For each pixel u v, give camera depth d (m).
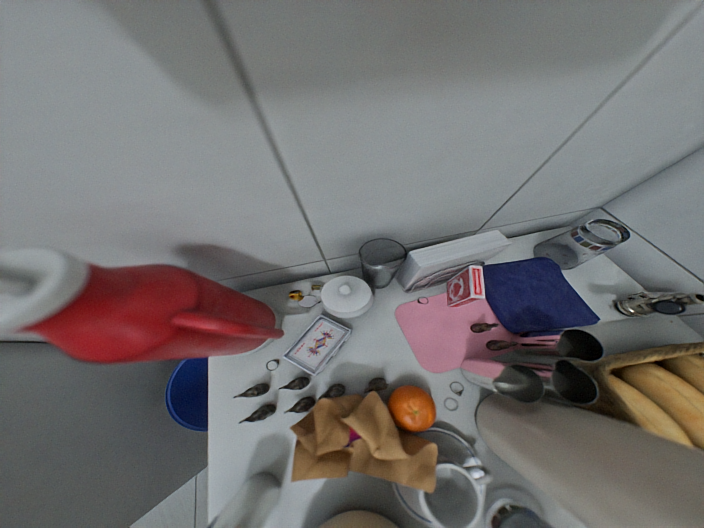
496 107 0.172
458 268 0.351
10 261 0.119
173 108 0.124
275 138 0.154
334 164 0.187
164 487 0.539
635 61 0.163
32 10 0.085
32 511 0.345
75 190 0.156
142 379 0.579
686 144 0.289
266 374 0.325
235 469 0.269
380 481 0.263
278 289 0.400
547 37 0.134
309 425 0.267
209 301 0.194
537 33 0.131
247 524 0.196
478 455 0.275
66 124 0.120
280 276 0.391
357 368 0.329
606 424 0.180
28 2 0.083
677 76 0.183
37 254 0.122
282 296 0.392
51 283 0.113
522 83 0.158
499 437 0.239
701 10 0.140
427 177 0.231
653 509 0.116
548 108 0.184
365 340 0.351
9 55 0.094
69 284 0.118
